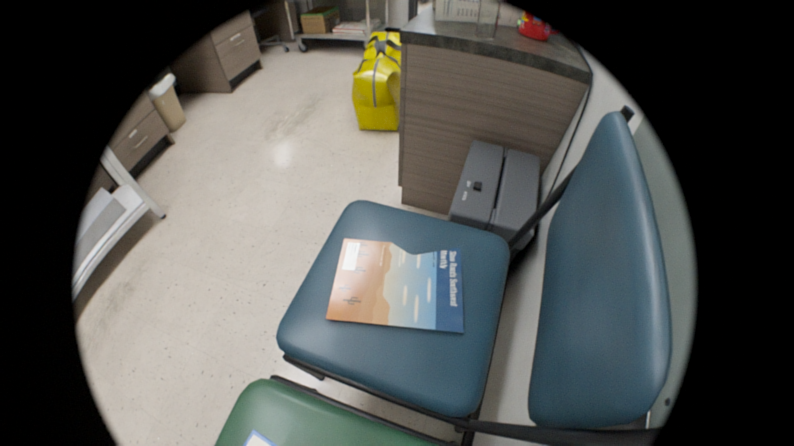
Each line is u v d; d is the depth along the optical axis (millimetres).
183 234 1266
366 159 1467
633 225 222
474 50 660
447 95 802
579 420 243
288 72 2019
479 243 637
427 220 675
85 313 1078
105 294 1123
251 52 1873
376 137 1557
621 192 251
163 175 1487
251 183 1409
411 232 652
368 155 1482
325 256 632
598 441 214
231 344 1012
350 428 468
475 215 710
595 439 219
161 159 1566
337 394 926
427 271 595
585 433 234
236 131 1648
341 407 519
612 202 263
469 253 622
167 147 1624
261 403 487
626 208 237
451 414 488
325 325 551
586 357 242
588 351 241
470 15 704
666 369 157
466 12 696
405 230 656
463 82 750
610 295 228
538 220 575
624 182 250
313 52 2200
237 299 1098
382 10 2104
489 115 810
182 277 1153
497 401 692
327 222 1270
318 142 1550
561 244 392
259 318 1059
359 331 542
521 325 706
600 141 318
